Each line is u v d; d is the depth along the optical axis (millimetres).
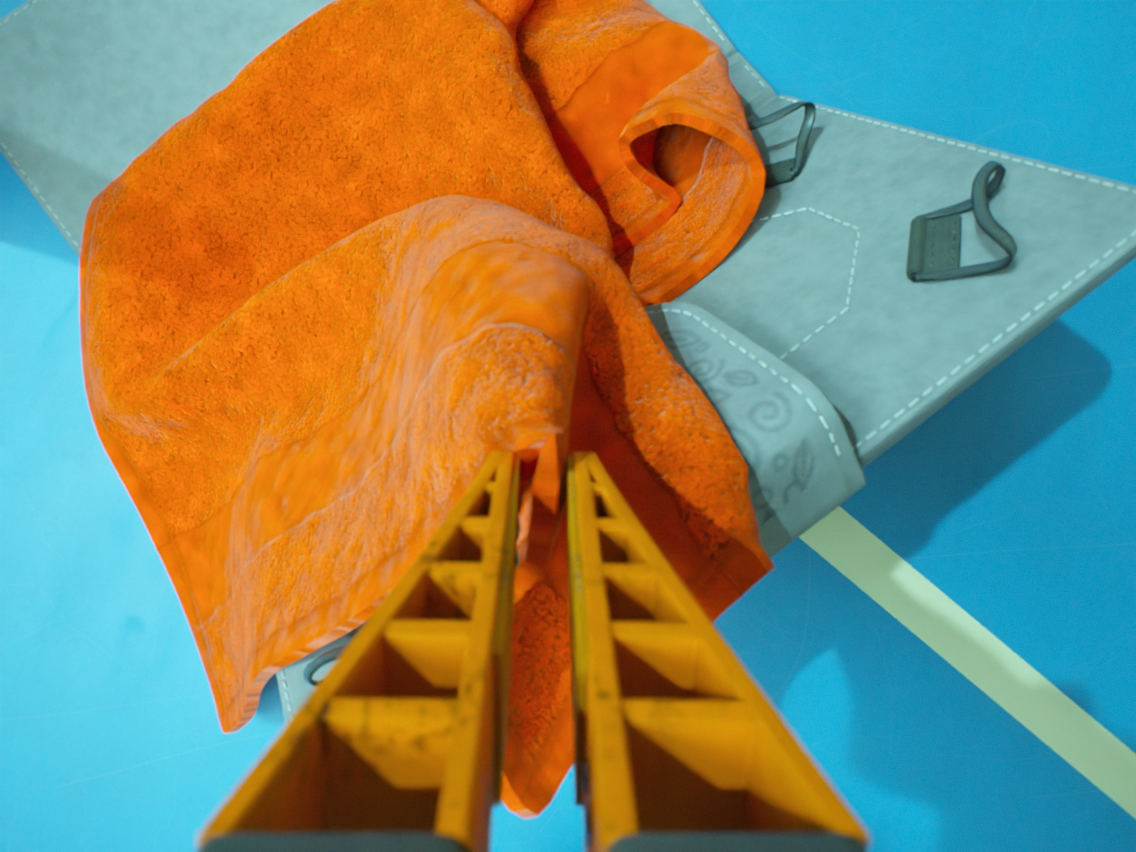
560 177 304
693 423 195
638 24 333
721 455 189
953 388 217
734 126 288
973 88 379
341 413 286
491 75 311
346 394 288
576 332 195
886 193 282
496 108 308
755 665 363
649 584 114
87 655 352
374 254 286
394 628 99
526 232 222
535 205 314
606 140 349
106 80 359
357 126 342
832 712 363
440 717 83
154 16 361
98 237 343
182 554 348
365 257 288
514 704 189
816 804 73
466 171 323
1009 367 373
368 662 94
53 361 357
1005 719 366
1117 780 366
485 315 192
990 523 370
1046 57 381
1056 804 365
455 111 318
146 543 355
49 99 358
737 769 86
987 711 365
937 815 362
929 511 369
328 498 266
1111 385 375
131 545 355
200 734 352
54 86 358
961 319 229
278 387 314
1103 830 365
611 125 345
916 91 378
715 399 211
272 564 276
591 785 88
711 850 67
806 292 266
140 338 339
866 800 362
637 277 308
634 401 206
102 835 349
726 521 182
